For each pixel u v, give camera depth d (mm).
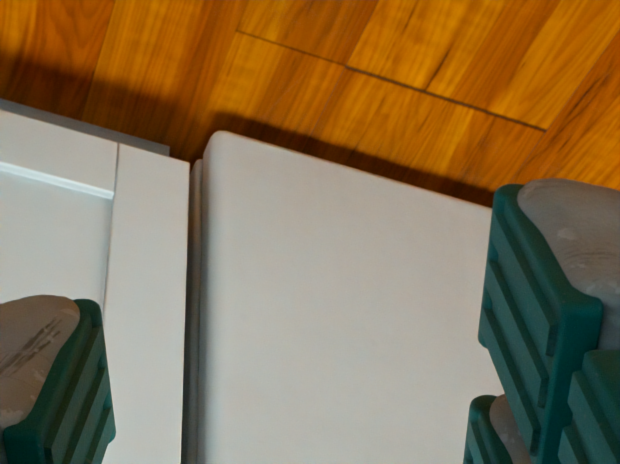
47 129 820
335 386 795
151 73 909
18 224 766
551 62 906
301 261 856
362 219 911
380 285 873
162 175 838
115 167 824
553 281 96
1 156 787
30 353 111
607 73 916
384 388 812
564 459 91
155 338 745
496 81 920
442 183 1010
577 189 108
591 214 104
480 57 901
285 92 926
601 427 82
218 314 795
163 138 963
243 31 878
